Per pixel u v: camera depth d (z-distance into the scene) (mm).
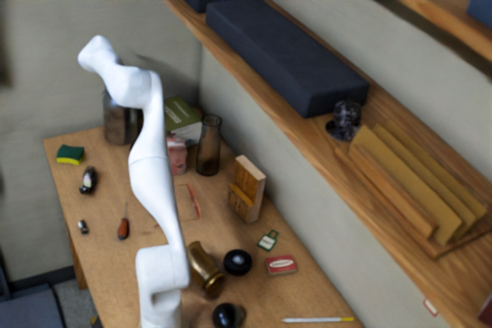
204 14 1219
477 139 850
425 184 723
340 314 1326
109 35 1638
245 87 995
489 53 481
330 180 805
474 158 866
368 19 1031
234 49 1075
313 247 1461
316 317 1311
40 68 1586
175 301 1047
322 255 1426
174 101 1823
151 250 982
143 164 1035
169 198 1025
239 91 1659
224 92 1765
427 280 656
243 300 1328
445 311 625
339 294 1377
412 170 772
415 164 768
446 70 877
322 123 910
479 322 608
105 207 1524
